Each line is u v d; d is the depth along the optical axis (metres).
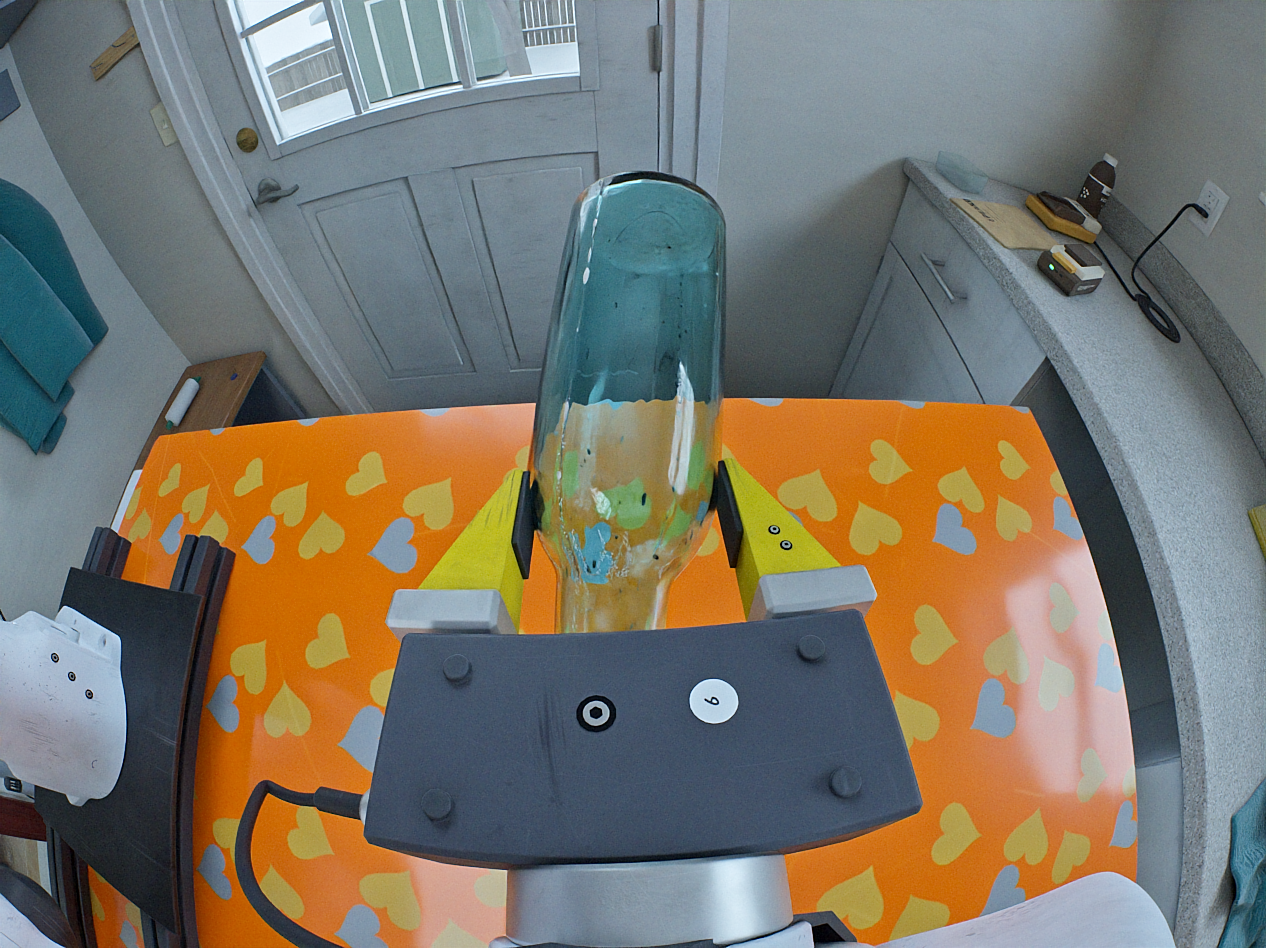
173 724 0.222
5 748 0.090
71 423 0.696
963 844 0.218
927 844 0.223
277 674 0.294
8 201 0.282
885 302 0.980
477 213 0.905
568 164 0.820
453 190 0.843
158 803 0.186
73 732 0.158
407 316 1.133
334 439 0.412
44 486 0.603
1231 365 0.394
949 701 0.275
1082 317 0.472
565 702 0.088
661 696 0.089
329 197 0.816
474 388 1.384
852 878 0.218
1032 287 0.498
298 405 1.408
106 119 0.429
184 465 0.405
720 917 0.053
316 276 0.985
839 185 0.822
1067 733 0.244
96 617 0.259
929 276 0.772
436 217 0.895
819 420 0.406
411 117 0.691
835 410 0.412
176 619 0.267
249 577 0.337
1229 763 0.153
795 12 0.528
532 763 0.079
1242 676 0.194
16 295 0.381
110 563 0.318
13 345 0.404
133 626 0.259
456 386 1.373
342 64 0.567
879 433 0.398
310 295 1.033
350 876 0.219
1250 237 0.275
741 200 0.876
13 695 0.112
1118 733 0.232
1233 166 0.251
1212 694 0.200
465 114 0.703
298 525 0.363
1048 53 0.443
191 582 0.290
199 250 0.835
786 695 0.087
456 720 0.085
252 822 0.066
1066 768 0.229
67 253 0.514
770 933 0.055
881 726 0.080
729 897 0.056
